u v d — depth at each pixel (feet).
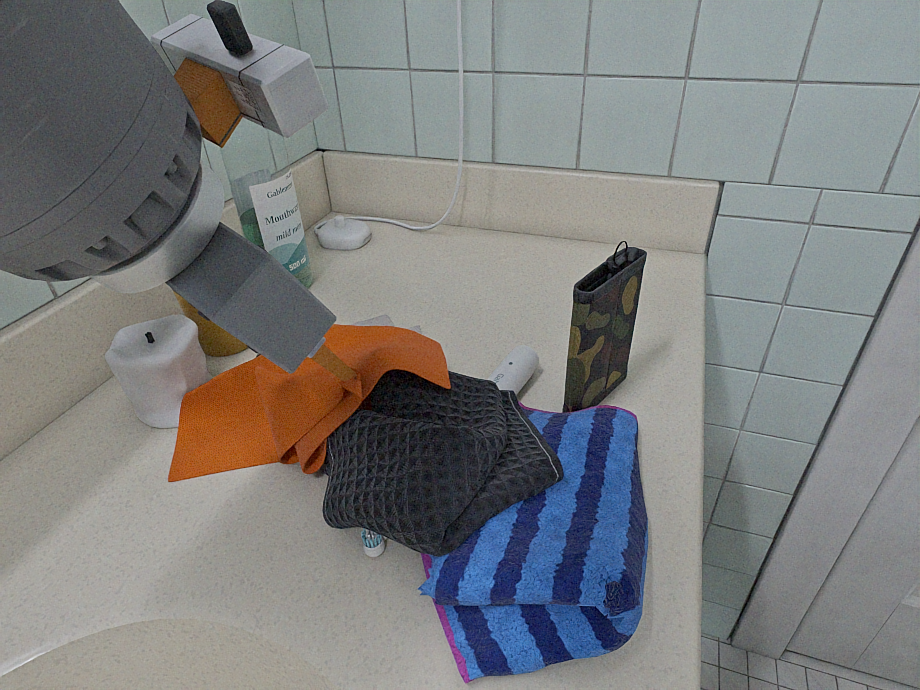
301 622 1.146
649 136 2.215
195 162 0.710
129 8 1.713
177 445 1.557
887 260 2.177
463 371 1.786
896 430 2.513
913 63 1.830
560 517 1.194
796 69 1.942
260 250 0.760
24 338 1.544
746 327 2.516
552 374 1.758
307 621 1.148
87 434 1.613
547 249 2.451
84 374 1.731
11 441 1.557
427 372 1.373
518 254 2.423
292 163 2.587
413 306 2.111
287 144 2.521
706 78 2.050
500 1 2.127
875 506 2.850
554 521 1.185
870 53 1.852
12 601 1.204
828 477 2.766
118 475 1.483
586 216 2.440
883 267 2.195
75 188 0.586
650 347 1.854
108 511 1.389
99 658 1.183
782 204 2.191
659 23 1.999
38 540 1.327
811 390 2.580
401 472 1.178
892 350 2.325
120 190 0.622
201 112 0.776
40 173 0.556
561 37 2.126
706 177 2.228
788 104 2.005
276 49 0.754
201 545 1.301
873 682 3.540
